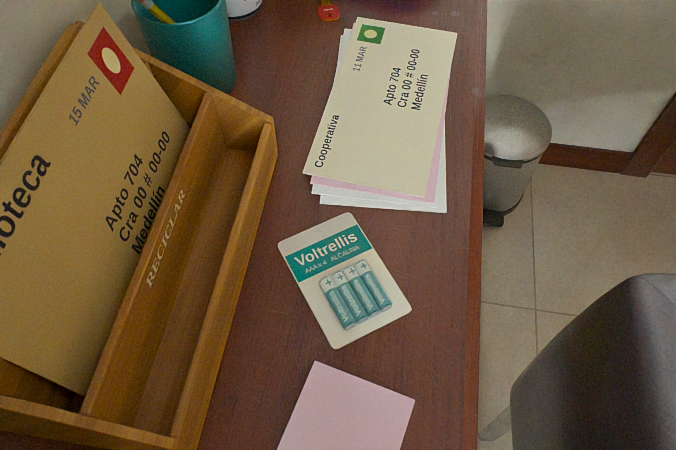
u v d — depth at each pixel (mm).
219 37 492
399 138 514
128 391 363
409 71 562
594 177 1492
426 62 569
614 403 532
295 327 423
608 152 1437
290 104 546
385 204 481
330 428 375
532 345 1243
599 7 1112
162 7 517
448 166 505
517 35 1197
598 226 1410
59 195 340
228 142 499
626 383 516
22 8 390
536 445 723
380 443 370
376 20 604
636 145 1416
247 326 423
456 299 435
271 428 384
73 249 349
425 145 510
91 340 362
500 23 1179
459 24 610
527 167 1260
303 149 516
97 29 374
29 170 320
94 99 370
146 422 378
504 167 1246
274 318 427
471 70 572
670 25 1120
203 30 471
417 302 434
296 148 517
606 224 1413
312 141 521
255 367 407
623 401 517
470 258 456
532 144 1220
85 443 368
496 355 1231
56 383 336
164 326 411
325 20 610
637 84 1256
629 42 1168
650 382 485
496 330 1262
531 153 1219
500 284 1324
